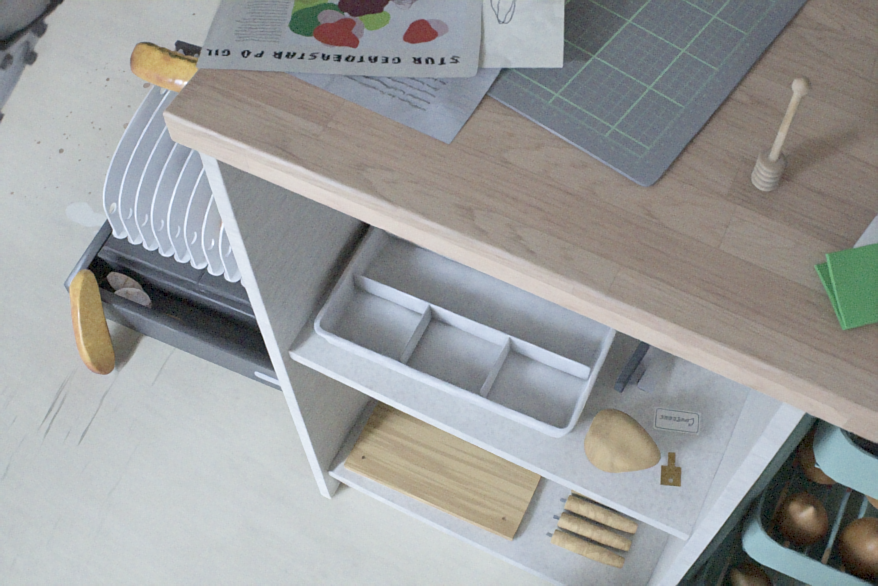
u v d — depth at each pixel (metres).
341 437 1.467
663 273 0.684
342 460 1.476
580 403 1.069
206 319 1.694
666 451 1.080
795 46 0.788
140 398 1.629
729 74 0.768
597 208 0.709
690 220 0.705
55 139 1.891
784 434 0.750
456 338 1.141
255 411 1.621
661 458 1.076
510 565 1.502
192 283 1.626
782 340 0.660
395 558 1.507
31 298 1.719
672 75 0.766
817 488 1.168
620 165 0.724
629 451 1.034
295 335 1.141
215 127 0.744
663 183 0.720
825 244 0.696
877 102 0.762
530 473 1.453
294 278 1.072
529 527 1.428
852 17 0.807
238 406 1.624
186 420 1.611
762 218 0.706
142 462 1.575
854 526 1.100
